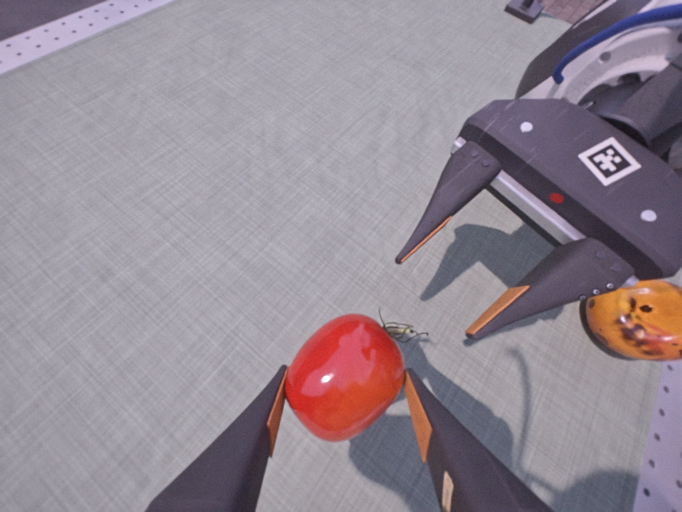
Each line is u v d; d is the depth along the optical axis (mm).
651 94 115
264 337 225
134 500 178
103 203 258
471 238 284
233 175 285
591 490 206
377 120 339
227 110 320
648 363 250
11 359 201
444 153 328
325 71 366
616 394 236
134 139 291
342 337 121
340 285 250
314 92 348
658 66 126
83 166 271
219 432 197
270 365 217
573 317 261
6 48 326
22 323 211
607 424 226
